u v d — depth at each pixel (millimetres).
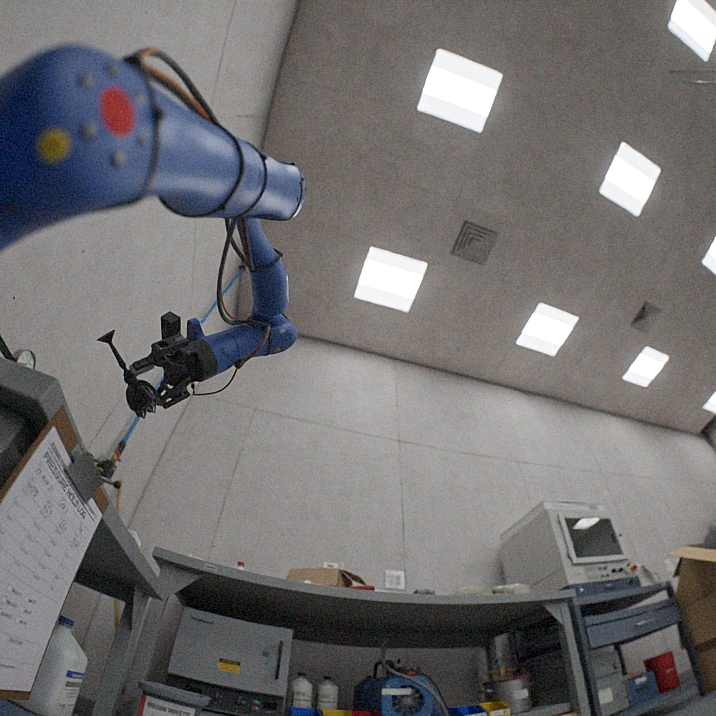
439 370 3970
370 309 3548
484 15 1876
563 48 1949
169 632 1358
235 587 1129
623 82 2023
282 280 633
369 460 2724
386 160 2677
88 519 373
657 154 2350
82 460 343
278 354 3408
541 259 3130
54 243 802
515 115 2363
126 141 131
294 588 1090
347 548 2094
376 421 3081
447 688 1463
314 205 2929
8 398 286
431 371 3910
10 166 92
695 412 4411
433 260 3206
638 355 3759
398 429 3076
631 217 2766
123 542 540
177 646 896
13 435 278
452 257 3177
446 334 3695
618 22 1701
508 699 1006
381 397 3346
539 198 2777
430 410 3392
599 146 2415
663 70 1861
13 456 277
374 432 2973
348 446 2777
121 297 1310
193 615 1009
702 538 2794
